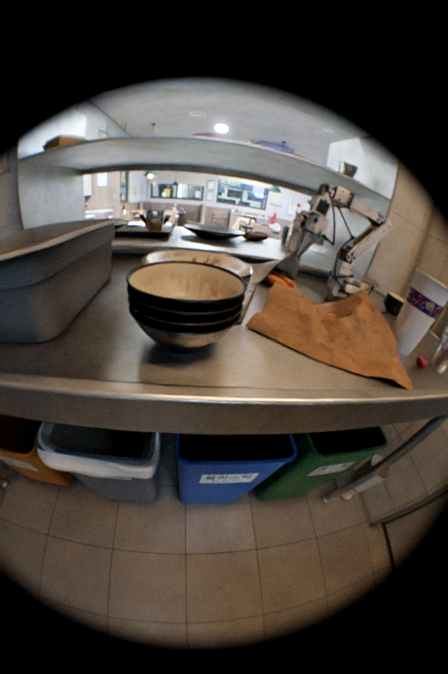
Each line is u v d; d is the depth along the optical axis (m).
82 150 0.391
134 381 0.221
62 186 0.584
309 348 0.291
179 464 0.498
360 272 0.613
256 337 0.311
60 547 0.606
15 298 0.195
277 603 0.513
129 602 0.497
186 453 1.025
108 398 0.187
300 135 2.367
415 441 0.460
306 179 0.573
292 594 0.537
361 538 0.689
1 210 0.471
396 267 0.648
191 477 0.540
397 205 0.477
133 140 0.366
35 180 0.431
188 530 0.754
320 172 0.430
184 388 0.200
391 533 0.640
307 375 0.256
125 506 0.799
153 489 0.685
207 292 0.277
